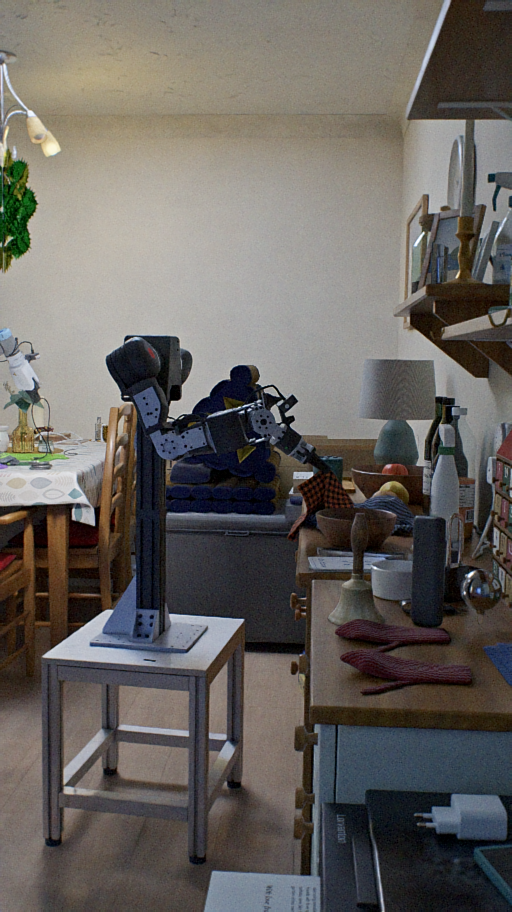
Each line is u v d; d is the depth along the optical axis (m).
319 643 1.260
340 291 4.697
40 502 3.281
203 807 2.176
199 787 2.174
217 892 0.954
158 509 2.333
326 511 2.021
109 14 3.276
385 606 1.459
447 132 3.023
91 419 4.850
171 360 2.287
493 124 2.222
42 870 2.161
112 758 2.654
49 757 2.251
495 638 1.296
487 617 1.404
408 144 4.348
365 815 0.993
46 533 3.786
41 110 4.543
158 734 2.621
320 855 0.933
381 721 1.024
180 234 4.725
